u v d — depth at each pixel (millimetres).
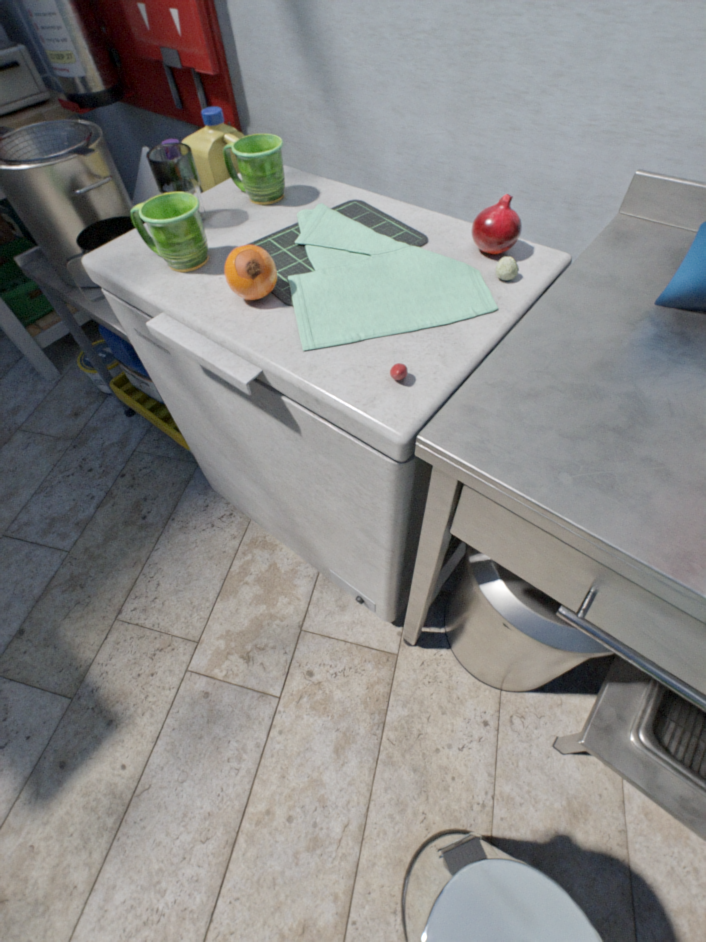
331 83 967
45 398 1840
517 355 562
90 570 1393
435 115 877
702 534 414
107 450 1663
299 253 792
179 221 709
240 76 1103
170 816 1034
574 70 707
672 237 688
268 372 653
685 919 899
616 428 489
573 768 1039
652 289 620
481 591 806
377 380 607
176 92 1236
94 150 956
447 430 501
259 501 1197
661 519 425
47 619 1313
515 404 516
